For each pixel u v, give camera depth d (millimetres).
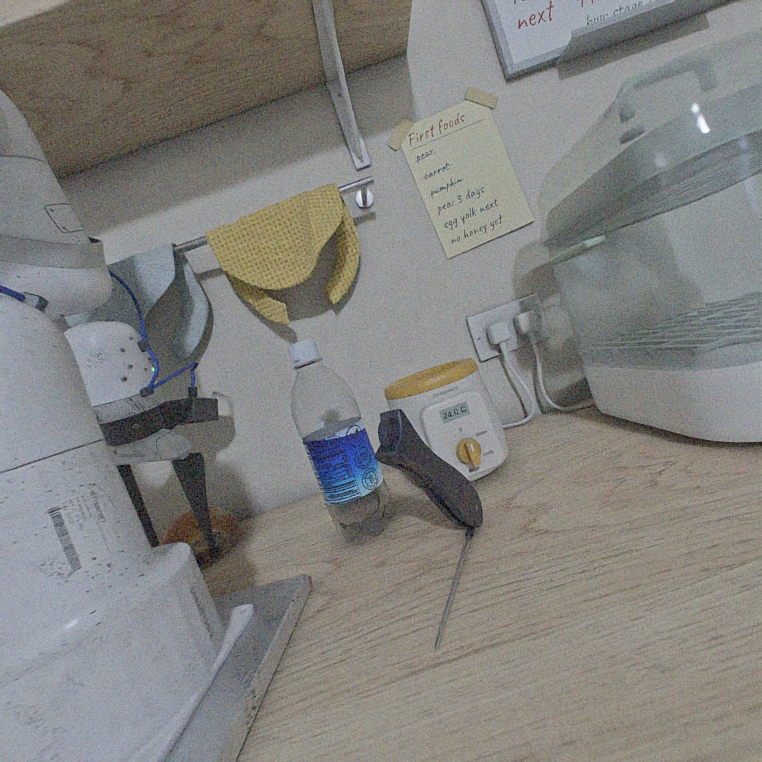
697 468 290
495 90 531
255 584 353
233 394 557
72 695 175
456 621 224
